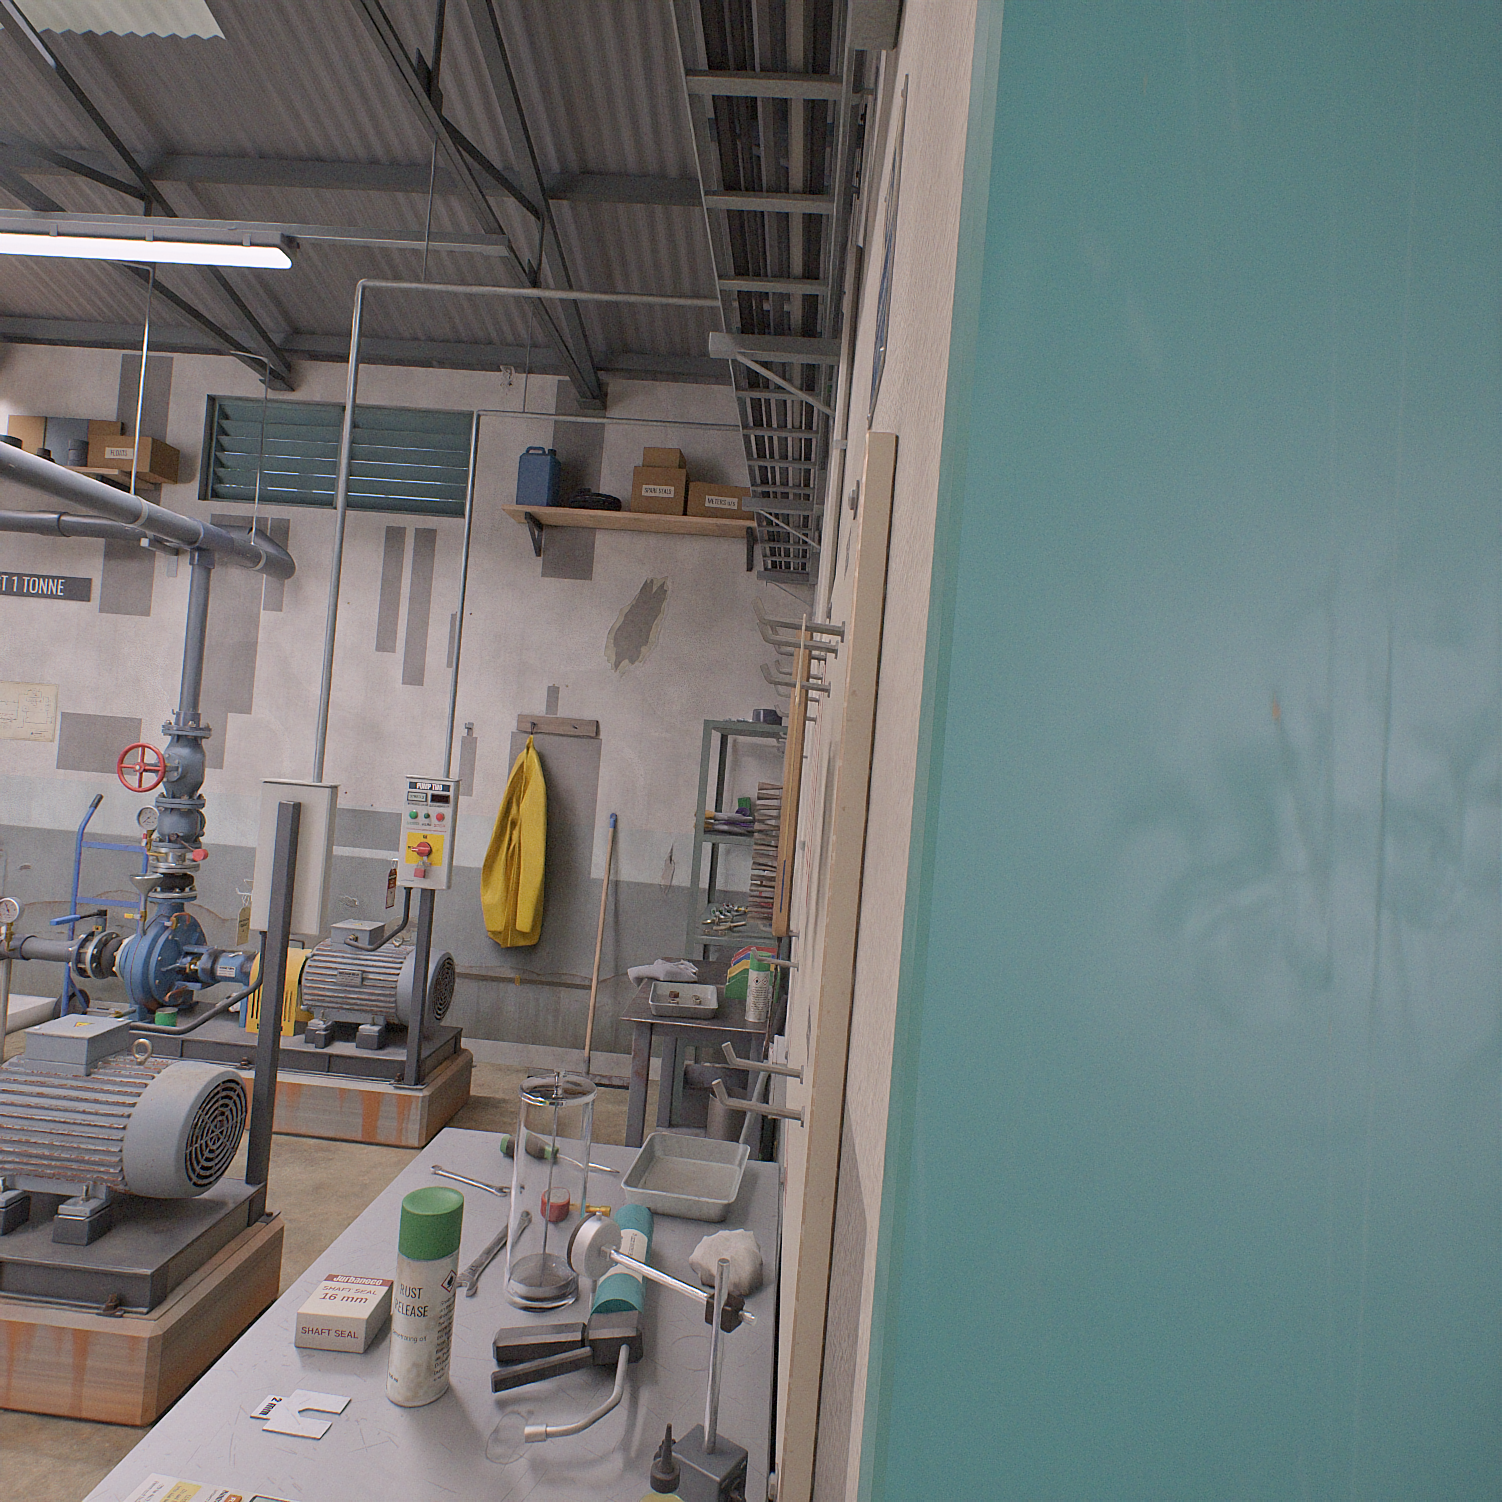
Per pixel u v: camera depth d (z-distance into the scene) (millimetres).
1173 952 242
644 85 3303
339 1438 936
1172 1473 240
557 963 4727
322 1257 1253
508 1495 882
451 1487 886
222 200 3999
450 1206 1009
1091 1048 243
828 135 2282
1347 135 243
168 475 4754
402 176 3706
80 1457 2031
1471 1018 238
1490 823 239
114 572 4893
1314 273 243
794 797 865
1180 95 246
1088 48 248
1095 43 247
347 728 4808
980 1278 244
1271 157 244
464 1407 994
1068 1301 242
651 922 4703
